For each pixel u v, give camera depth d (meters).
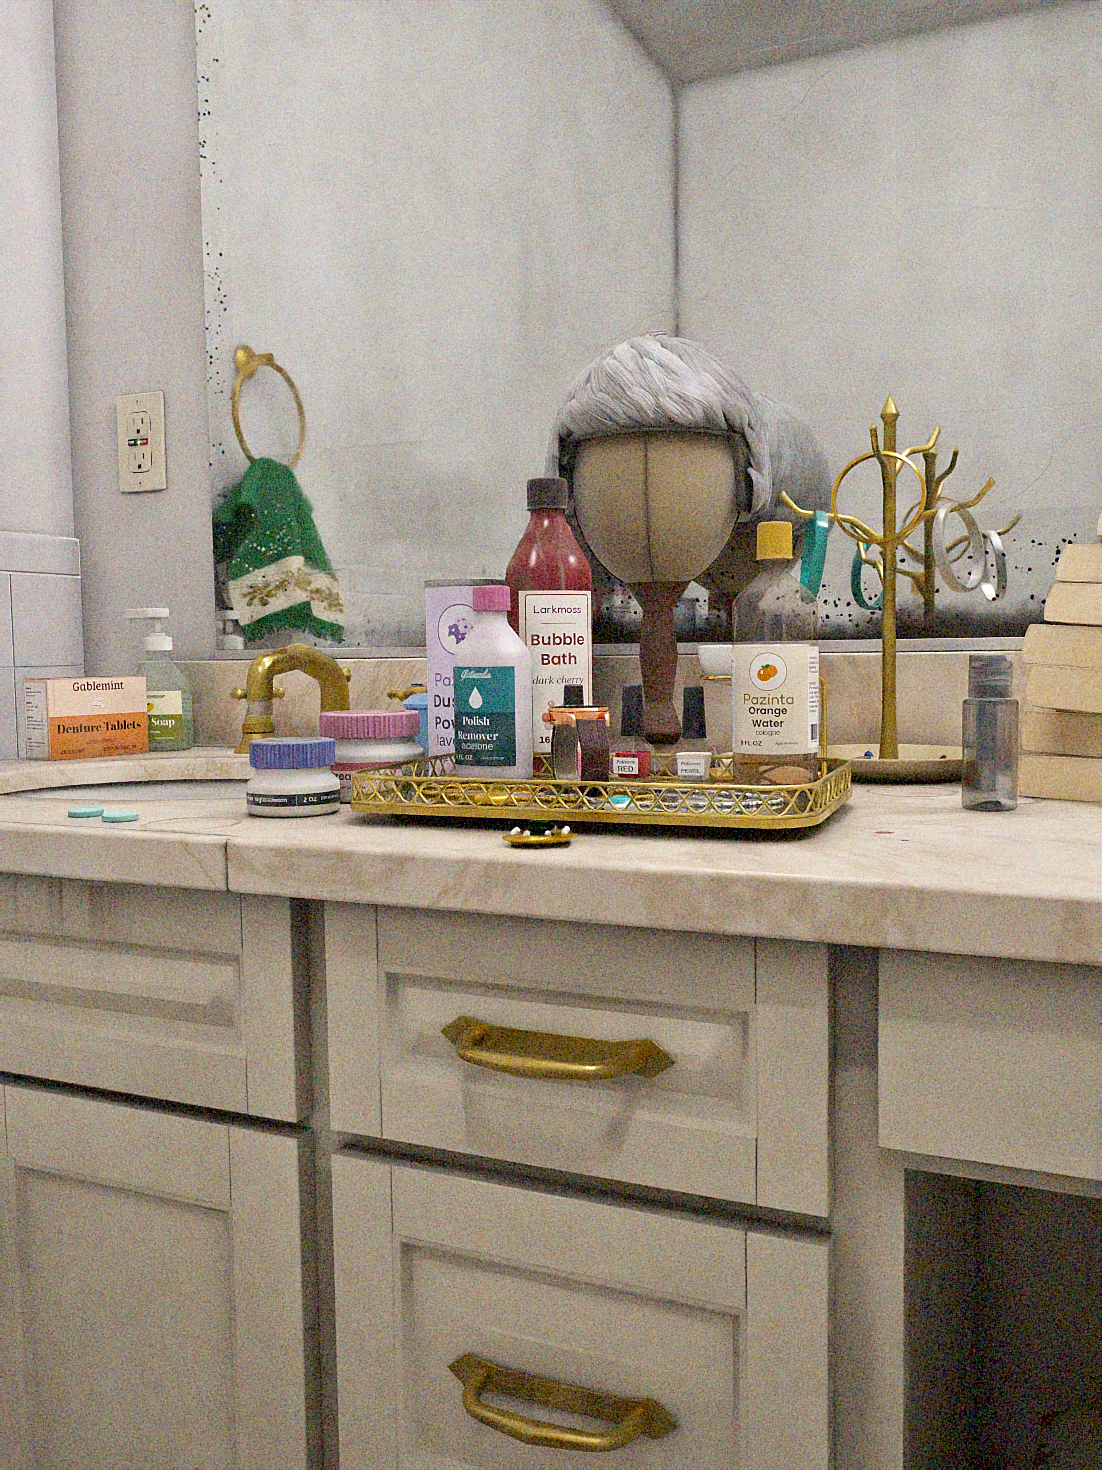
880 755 1.016
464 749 0.893
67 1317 0.845
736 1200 0.636
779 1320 0.630
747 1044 0.631
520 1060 0.637
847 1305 0.634
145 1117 0.801
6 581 1.433
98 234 1.488
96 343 1.501
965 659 1.088
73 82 1.488
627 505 0.999
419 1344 0.733
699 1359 0.656
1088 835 0.693
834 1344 0.635
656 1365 0.663
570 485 1.056
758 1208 0.651
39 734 1.291
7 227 1.438
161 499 1.476
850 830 0.725
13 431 1.450
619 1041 0.655
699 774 0.841
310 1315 0.766
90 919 0.809
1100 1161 0.561
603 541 1.035
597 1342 0.678
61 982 0.826
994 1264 1.119
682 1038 0.646
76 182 1.497
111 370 1.494
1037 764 0.860
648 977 0.648
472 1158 0.722
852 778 0.972
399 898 0.680
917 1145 0.595
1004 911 0.548
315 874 0.703
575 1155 0.673
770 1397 0.635
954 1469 0.970
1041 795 0.858
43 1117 0.840
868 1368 0.632
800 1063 0.617
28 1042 0.841
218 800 0.920
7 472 1.443
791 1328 0.628
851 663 1.129
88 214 1.492
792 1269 0.626
